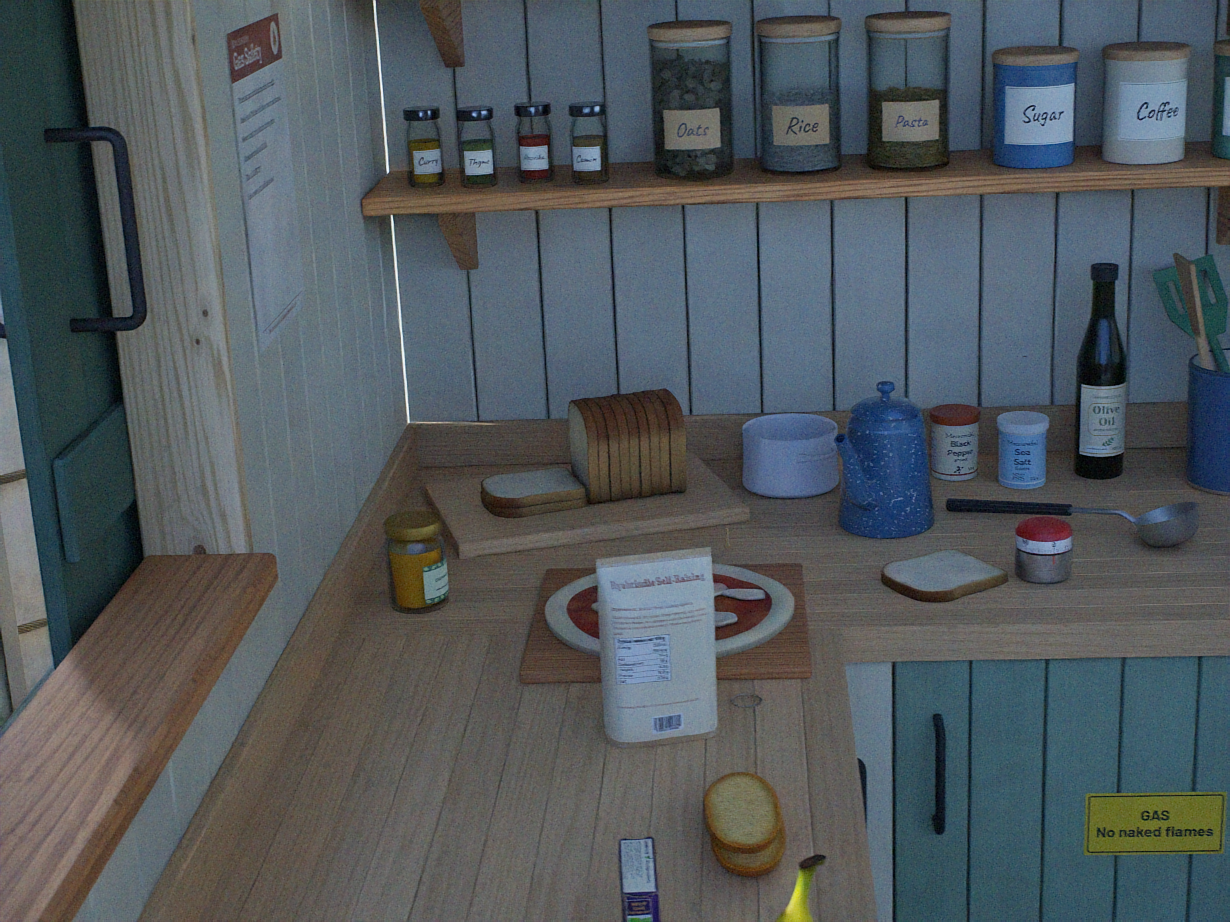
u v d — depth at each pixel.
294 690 1.909
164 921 1.476
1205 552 2.234
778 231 2.554
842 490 2.353
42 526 1.616
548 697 1.943
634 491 2.429
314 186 2.127
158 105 1.672
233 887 1.617
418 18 2.496
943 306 2.572
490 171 2.389
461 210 2.367
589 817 1.704
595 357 2.621
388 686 1.989
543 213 2.565
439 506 2.449
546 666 1.980
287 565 1.961
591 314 2.603
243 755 1.717
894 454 2.297
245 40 1.843
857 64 2.482
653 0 2.472
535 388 2.639
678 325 2.601
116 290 1.724
